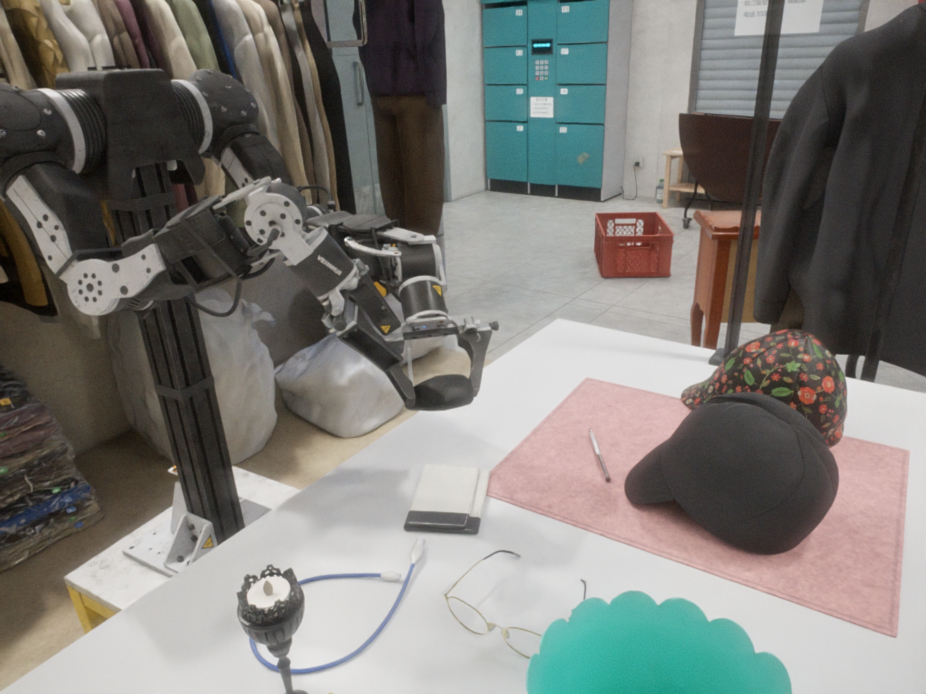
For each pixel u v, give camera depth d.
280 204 0.662
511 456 0.971
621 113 5.749
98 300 0.712
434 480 0.901
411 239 0.861
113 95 0.811
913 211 1.143
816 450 0.742
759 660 0.509
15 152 0.725
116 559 1.140
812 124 1.286
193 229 0.672
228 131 0.966
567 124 5.714
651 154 5.842
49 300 1.680
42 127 0.751
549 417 1.070
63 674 0.651
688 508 0.786
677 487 0.795
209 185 1.947
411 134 2.909
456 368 2.875
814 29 4.867
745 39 5.156
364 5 2.591
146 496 2.101
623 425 1.040
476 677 0.633
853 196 1.268
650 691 0.589
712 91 5.423
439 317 0.826
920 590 0.713
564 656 0.552
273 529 0.842
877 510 0.832
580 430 1.030
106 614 1.076
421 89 2.825
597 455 0.956
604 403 1.106
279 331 2.962
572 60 5.490
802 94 1.327
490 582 0.746
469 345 0.834
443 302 0.846
